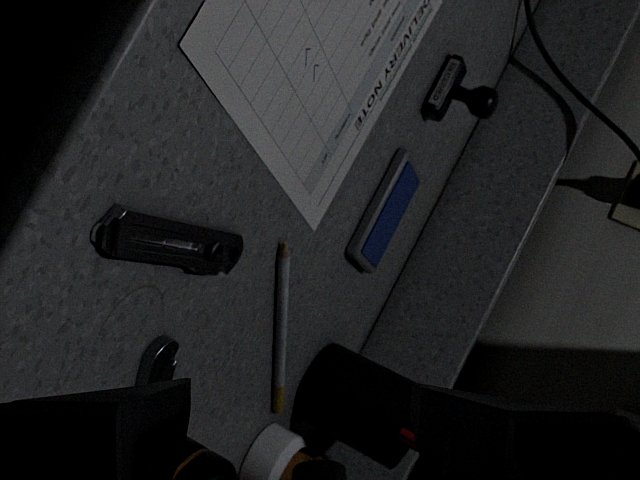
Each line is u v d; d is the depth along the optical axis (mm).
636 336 930
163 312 559
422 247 968
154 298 542
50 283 448
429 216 976
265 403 778
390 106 747
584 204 977
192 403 650
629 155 977
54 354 476
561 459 187
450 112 892
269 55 541
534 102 975
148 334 554
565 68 975
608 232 963
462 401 221
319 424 838
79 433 185
